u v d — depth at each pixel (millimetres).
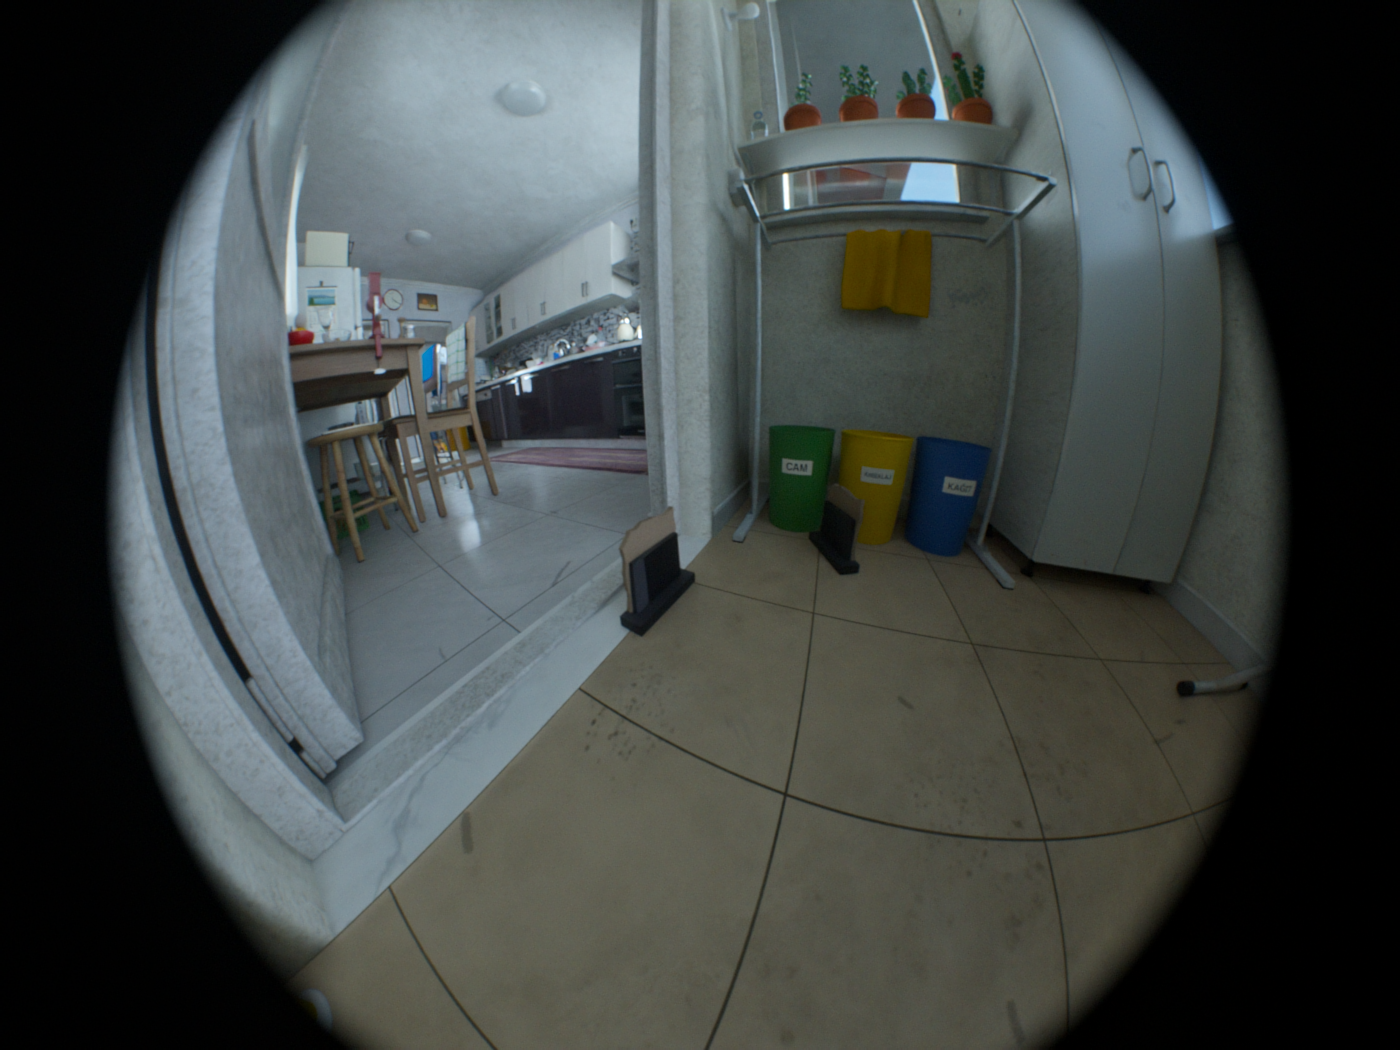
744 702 368
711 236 613
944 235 584
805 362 960
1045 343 439
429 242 2102
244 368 134
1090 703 213
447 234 2148
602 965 114
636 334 2535
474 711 316
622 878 182
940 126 388
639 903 164
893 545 765
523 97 961
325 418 1205
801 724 330
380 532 925
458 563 717
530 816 222
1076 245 260
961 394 747
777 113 687
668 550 579
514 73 796
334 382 699
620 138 1570
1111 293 238
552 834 210
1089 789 127
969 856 146
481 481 1715
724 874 188
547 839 204
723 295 730
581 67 896
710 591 615
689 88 444
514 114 1101
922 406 821
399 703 304
